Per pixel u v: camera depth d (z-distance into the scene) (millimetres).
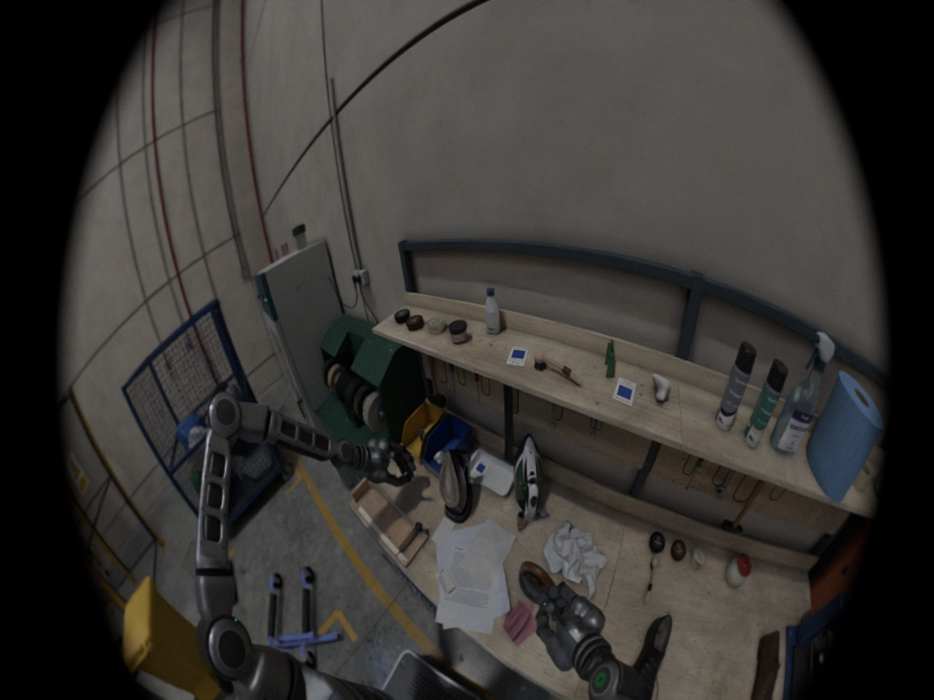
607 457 910
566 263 725
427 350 873
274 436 586
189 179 1752
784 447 277
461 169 794
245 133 2131
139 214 1076
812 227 171
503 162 700
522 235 776
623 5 280
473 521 1000
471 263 948
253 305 3394
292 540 1783
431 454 1249
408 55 667
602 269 661
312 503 2104
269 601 1226
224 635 217
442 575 840
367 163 1046
